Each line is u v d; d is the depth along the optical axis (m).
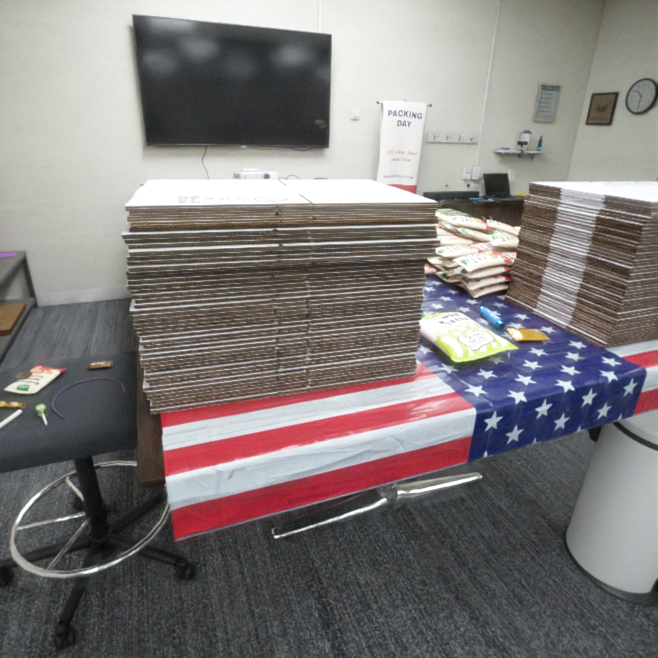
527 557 1.537
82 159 3.254
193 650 1.232
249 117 3.481
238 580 1.432
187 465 0.595
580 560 1.492
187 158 3.505
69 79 3.047
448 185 4.437
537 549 1.568
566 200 1.018
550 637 1.288
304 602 1.370
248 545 1.555
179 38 3.121
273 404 0.737
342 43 3.589
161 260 0.612
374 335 0.769
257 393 0.751
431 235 0.715
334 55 3.602
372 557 1.524
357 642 1.265
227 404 0.733
